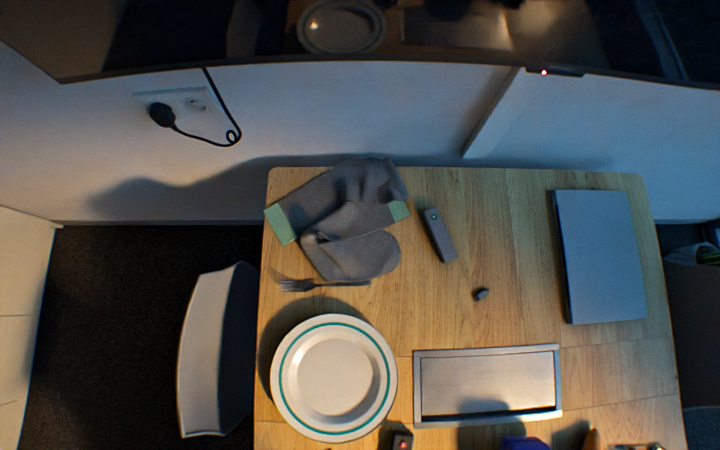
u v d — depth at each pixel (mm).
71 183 915
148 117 585
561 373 613
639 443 567
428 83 510
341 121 627
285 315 650
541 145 708
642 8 270
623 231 674
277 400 585
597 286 642
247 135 674
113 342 1319
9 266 1152
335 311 652
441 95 541
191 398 585
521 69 435
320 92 535
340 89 527
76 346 1310
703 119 546
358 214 700
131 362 1297
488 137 637
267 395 608
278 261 679
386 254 678
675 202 1109
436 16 310
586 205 691
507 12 298
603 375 609
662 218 1366
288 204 708
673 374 603
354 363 619
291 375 605
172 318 1352
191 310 604
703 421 1200
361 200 703
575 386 605
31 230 1262
